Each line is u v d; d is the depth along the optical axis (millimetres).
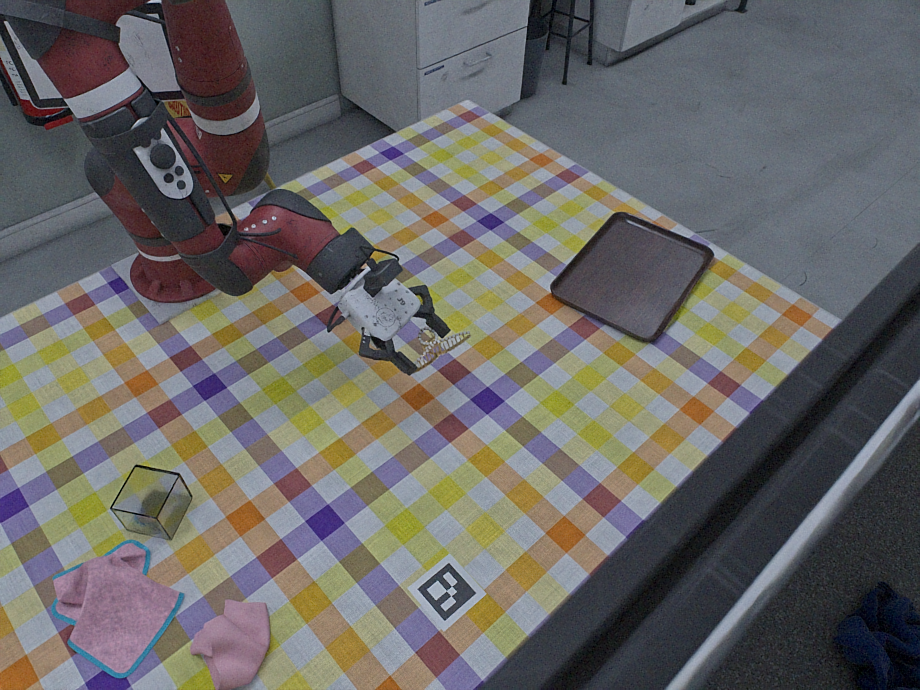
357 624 998
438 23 2567
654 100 3401
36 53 768
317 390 1270
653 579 180
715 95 3449
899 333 242
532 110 3311
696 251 1540
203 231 935
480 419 1237
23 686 931
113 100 811
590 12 3408
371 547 1075
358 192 1658
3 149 2336
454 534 1093
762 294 1465
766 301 1451
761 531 184
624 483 1160
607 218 1618
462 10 2610
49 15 739
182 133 892
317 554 1065
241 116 1048
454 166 1737
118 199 1178
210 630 928
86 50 776
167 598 1002
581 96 3407
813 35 3921
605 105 3358
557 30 3740
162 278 1384
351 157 1752
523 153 1782
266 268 1025
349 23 2835
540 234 1574
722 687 796
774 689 796
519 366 1319
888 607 825
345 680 948
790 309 1438
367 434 1211
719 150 3130
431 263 1501
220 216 1588
